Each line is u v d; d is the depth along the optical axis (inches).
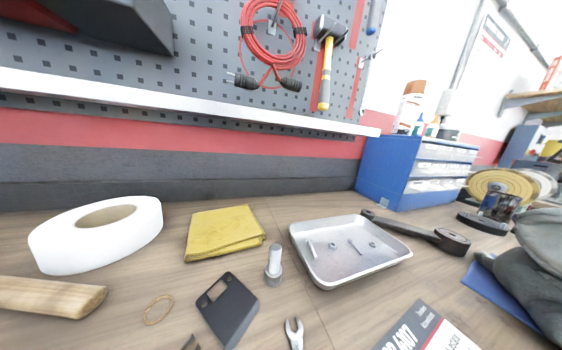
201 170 17.41
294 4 14.89
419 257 12.02
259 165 19.91
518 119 49.19
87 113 11.76
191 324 6.48
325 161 23.86
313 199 20.94
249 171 19.63
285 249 11.35
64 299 6.14
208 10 12.67
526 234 8.29
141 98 9.56
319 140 22.29
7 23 9.24
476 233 16.61
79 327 5.95
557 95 33.84
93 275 7.95
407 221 17.65
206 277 8.58
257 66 15.29
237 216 14.27
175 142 15.67
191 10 12.28
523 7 31.97
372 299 8.39
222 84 14.61
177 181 15.77
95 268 8.28
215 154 17.48
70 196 12.92
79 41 10.57
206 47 13.34
